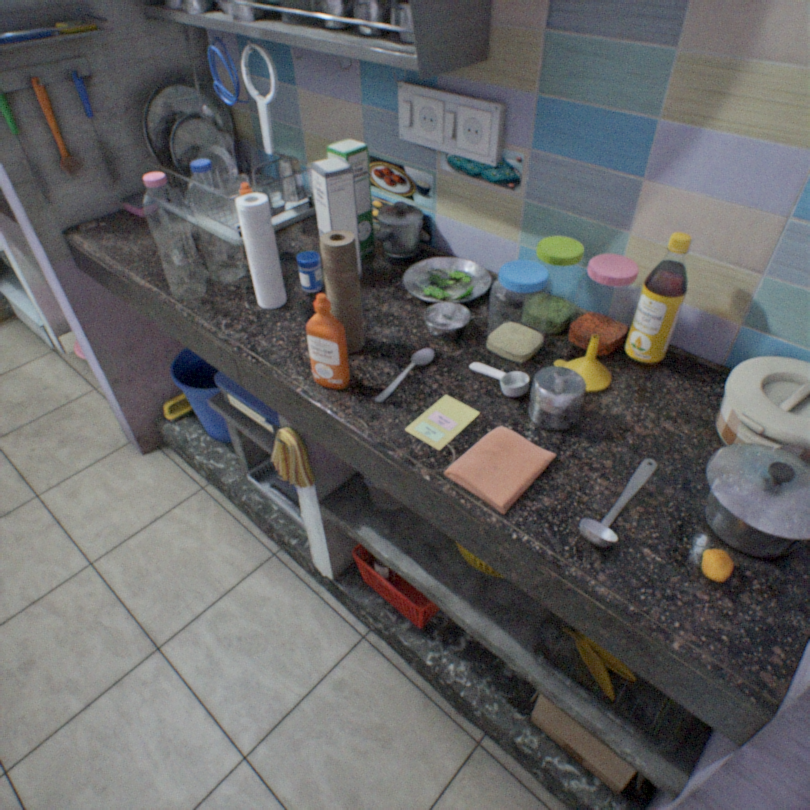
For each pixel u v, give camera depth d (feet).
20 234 7.377
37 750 4.606
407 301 4.217
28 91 4.545
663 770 3.104
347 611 5.443
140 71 5.075
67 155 4.879
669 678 2.455
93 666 5.093
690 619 2.393
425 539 4.207
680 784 3.055
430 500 3.077
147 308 4.629
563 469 3.006
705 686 2.320
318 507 4.537
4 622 5.408
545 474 2.983
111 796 4.367
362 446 3.295
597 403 3.377
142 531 6.145
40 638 5.289
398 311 4.121
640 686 3.424
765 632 2.348
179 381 6.181
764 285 3.176
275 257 3.965
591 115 3.338
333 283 3.414
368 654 5.139
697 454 3.071
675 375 3.555
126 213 5.403
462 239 4.502
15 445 7.113
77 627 5.362
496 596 3.866
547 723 4.049
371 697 4.869
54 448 7.066
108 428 7.312
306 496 4.594
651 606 2.438
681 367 3.612
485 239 4.346
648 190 3.338
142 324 6.180
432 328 3.791
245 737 4.655
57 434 7.245
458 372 3.605
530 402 3.266
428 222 4.655
